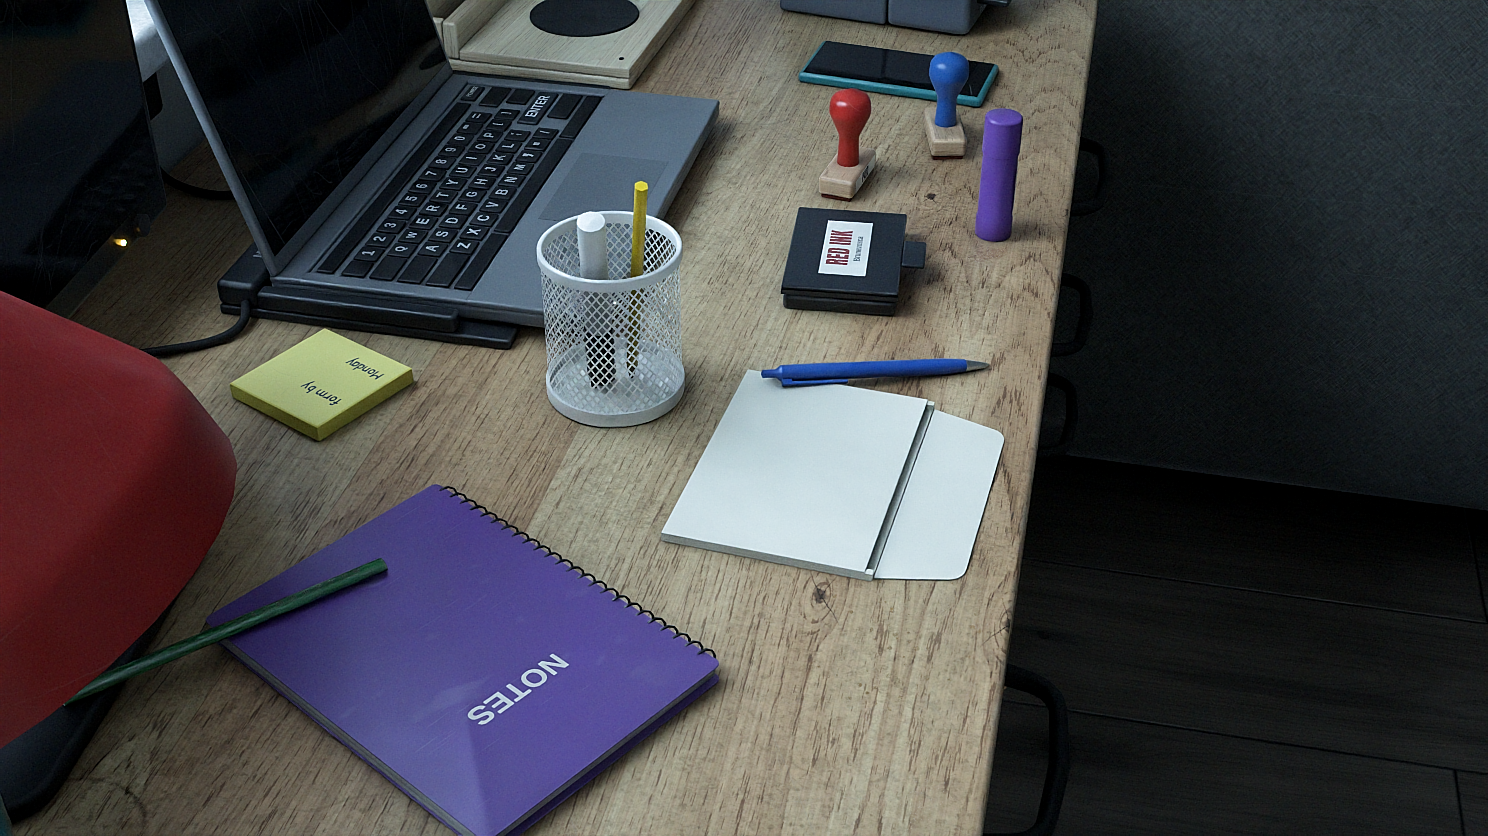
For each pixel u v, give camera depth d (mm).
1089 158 1753
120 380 358
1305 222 1739
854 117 1196
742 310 1099
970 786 770
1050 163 1269
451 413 1005
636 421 993
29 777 755
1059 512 2120
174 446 355
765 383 1021
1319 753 1790
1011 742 1804
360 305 1068
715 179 1246
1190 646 1924
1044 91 1371
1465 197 1687
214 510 359
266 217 1080
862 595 876
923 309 1101
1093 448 1953
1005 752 1792
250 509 931
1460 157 1664
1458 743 1801
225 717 803
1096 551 2059
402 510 912
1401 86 1638
